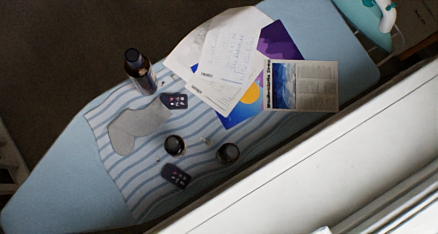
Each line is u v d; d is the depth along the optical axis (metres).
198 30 1.202
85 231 1.097
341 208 0.894
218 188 1.900
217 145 1.134
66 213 1.102
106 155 1.126
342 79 1.167
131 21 2.113
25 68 2.068
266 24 1.190
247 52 1.174
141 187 1.114
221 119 1.144
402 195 0.838
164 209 1.106
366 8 1.143
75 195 1.110
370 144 0.917
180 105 1.136
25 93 2.048
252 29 1.185
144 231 1.947
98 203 1.107
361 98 1.983
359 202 0.896
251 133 1.140
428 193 0.785
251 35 1.183
